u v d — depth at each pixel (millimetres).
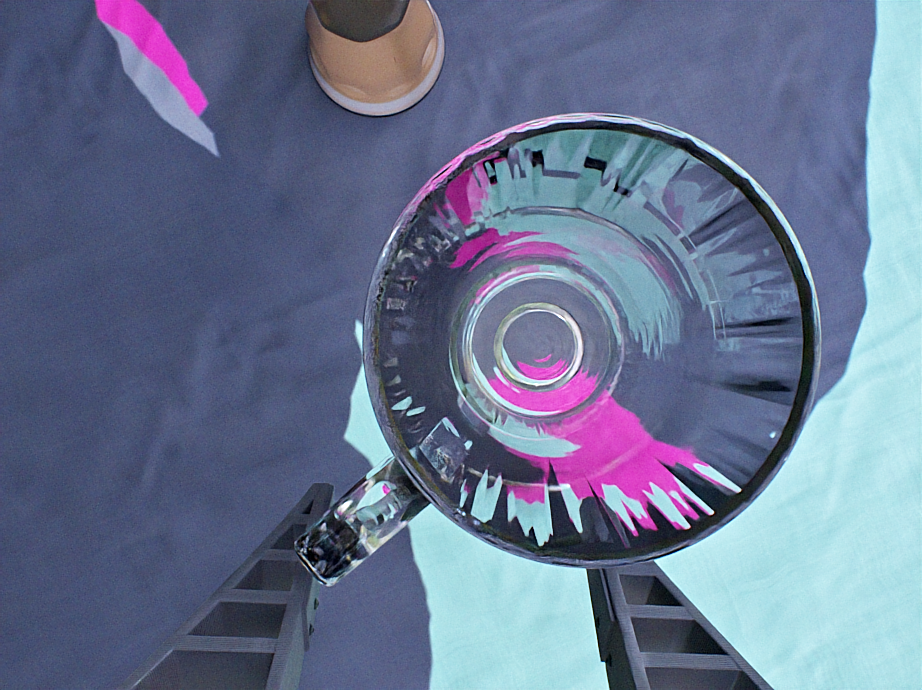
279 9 401
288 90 404
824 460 417
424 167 406
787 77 405
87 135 404
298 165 406
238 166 406
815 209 409
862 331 413
